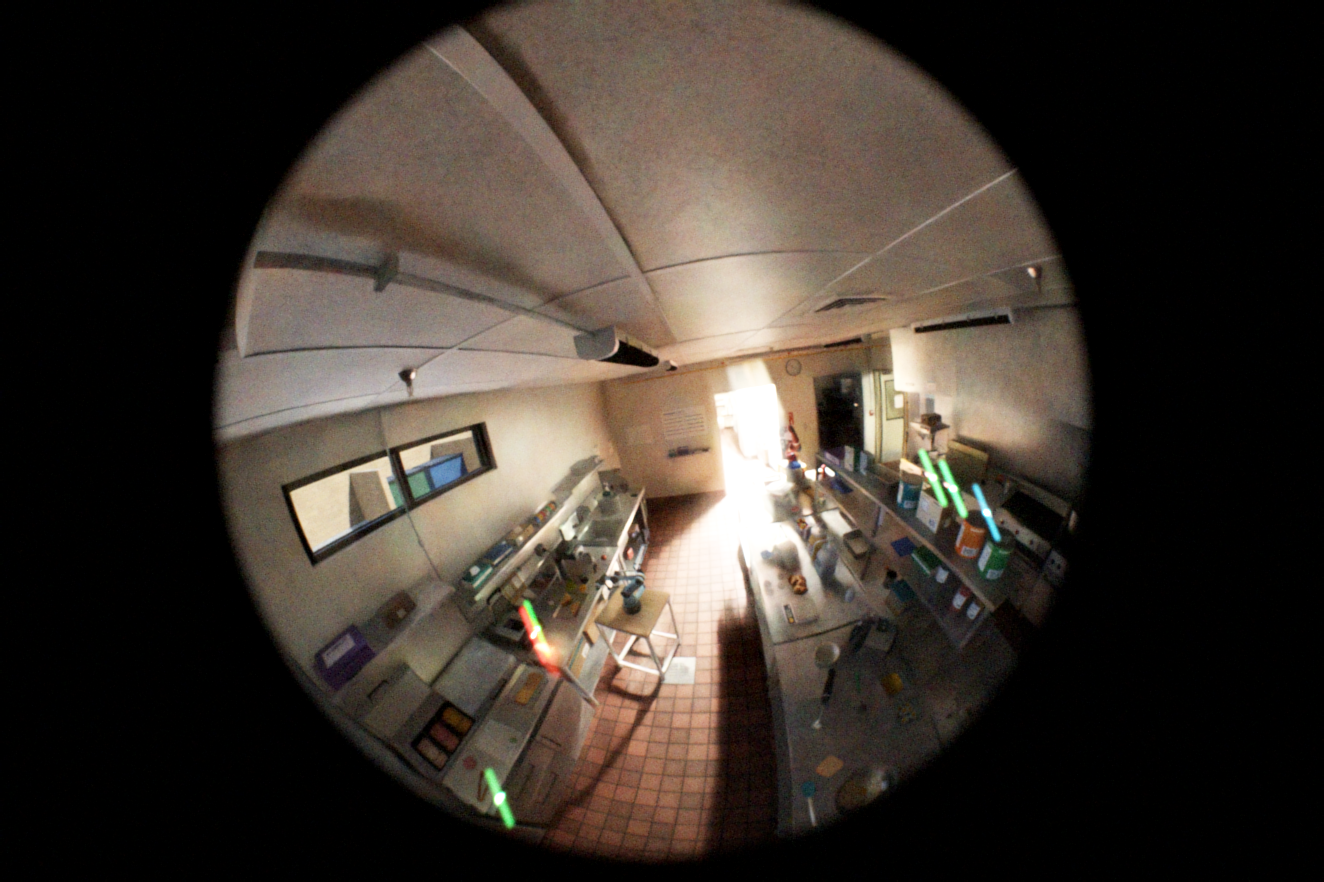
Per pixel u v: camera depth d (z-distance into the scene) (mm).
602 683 1568
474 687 753
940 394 1590
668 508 5115
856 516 1492
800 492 2877
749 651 1698
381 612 561
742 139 147
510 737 514
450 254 233
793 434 3334
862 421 4438
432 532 1243
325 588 346
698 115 118
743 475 5931
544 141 122
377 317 264
